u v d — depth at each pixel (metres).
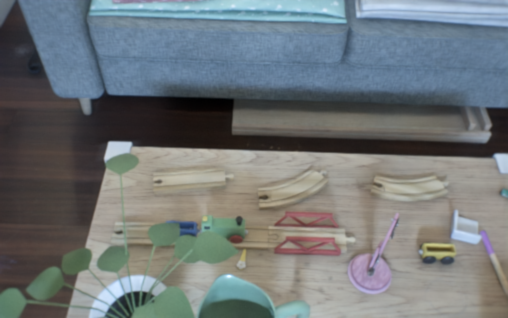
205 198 1.023
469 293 0.904
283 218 0.950
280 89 1.640
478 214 1.012
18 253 1.445
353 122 1.756
